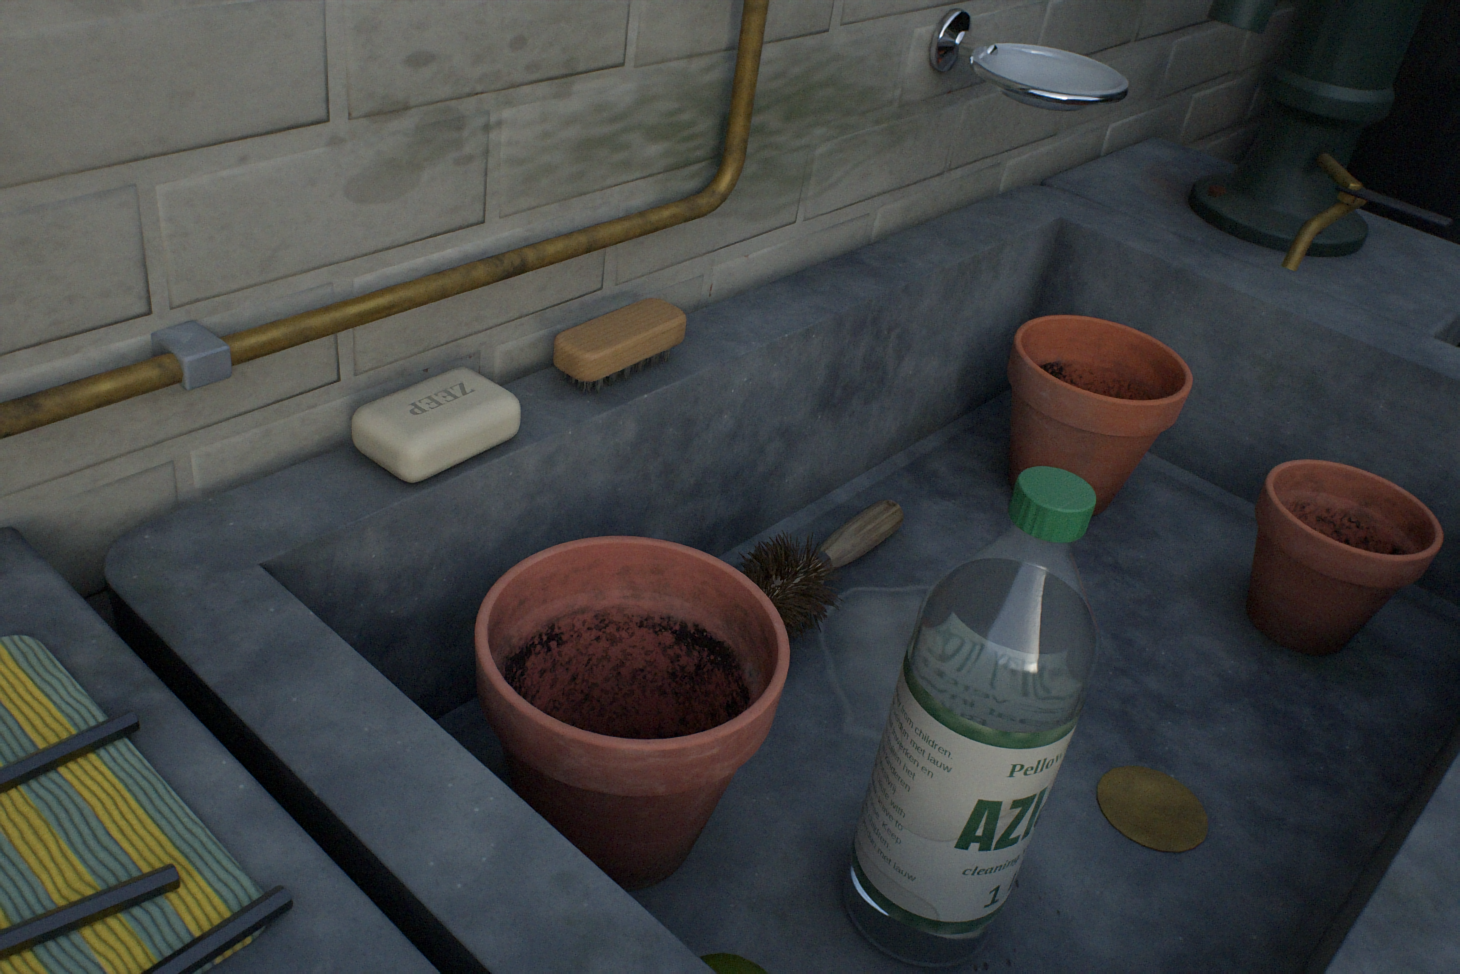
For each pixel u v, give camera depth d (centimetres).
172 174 59.0
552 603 71.8
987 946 70.0
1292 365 103.8
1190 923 73.0
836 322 92.8
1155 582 99.5
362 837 50.0
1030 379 99.4
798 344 90.3
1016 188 117.6
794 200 96.5
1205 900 74.5
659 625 73.7
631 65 77.6
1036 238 111.5
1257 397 106.5
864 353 97.7
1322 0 106.2
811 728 82.0
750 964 59.4
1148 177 124.6
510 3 68.3
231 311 64.6
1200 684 90.2
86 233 57.0
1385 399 99.8
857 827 69.0
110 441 62.7
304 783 51.9
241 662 56.9
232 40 57.9
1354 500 96.5
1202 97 147.2
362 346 71.8
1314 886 76.4
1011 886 67.0
